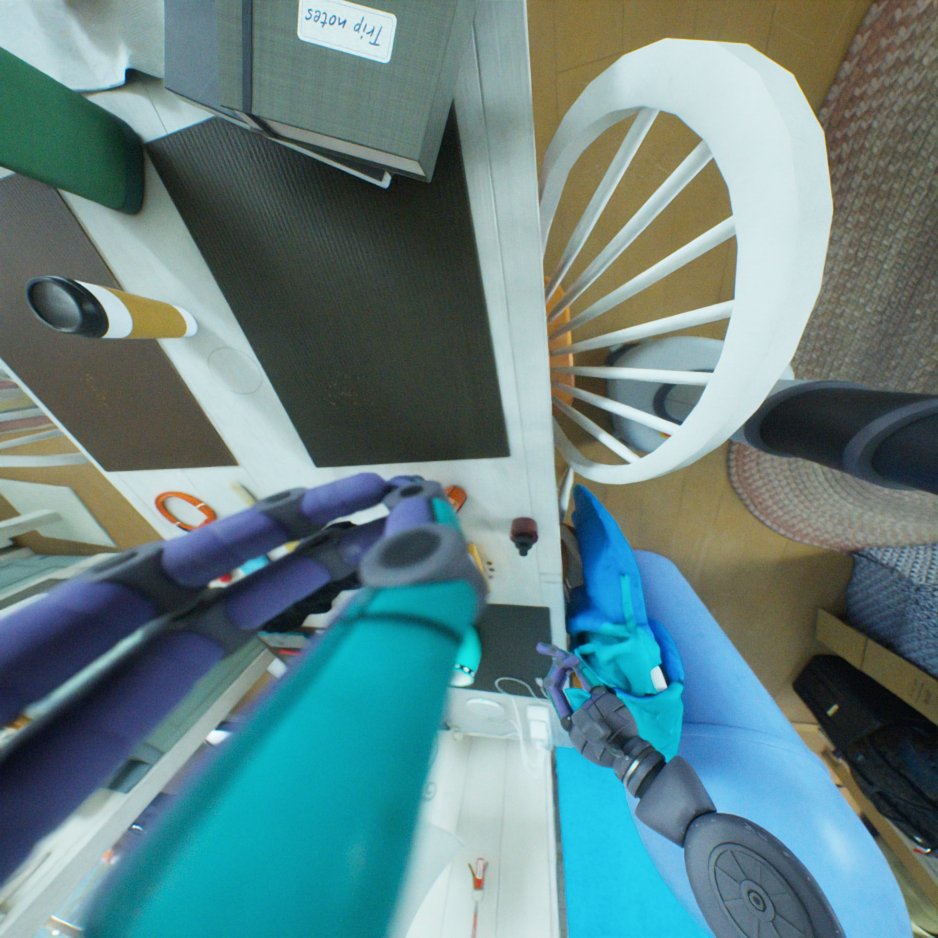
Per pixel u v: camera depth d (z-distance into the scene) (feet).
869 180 2.190
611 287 2.791
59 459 1.881
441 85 0.609
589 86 0.710
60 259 1.117
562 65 2.157
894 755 3.667
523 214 0.841
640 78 0.583
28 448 5.411
